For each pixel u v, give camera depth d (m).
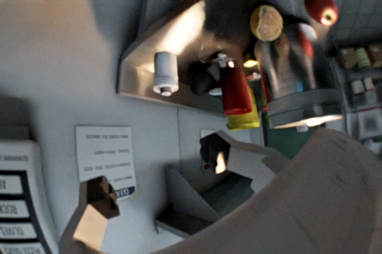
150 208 0.398
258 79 0.502
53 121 0.225
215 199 0.528
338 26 0.680
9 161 0.086
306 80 0.187
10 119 0.135
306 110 0.191
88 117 0.297
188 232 0.313
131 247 0.308
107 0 0.328
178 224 0.358
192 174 0.588
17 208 0.074
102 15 0.322
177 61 0.401
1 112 0.114
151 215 0.395
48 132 0.213
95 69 0.317
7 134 0.120
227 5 0.194
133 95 0.385
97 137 0.307
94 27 0.305
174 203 0.458
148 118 0.449
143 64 0.396
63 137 0.241
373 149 0.694
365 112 0.836
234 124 0.648
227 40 0.305
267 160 0.057
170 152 0.506
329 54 1.199
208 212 0.369
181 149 0.550
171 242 0.431
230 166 0.077
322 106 0.170
